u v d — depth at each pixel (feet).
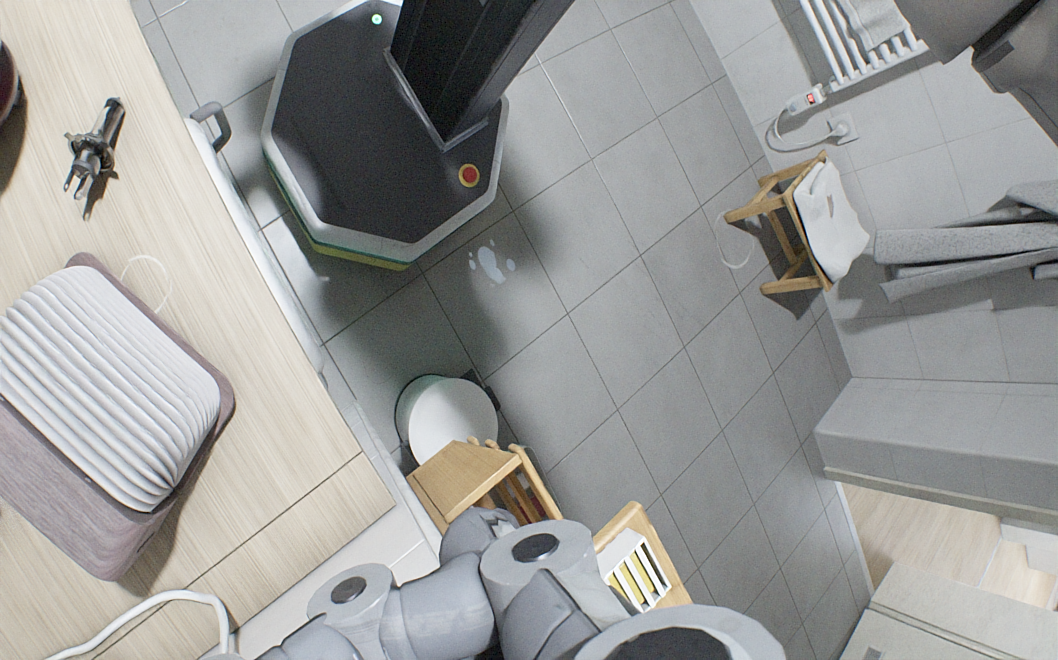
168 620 1.258
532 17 2.252
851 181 5.191
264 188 4.073
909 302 5.232
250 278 1.389
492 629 0.250
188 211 1.329
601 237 5.157
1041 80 0.498
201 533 1.310
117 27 1.249
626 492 5.168
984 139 3.731
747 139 5.939
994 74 0.562
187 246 1.327
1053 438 3.605
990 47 0.543
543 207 4.949
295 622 1.189
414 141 3.682
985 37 0.551
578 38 5.161
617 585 0.926
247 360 1.379
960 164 4.037
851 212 5.169
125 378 1.053
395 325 4.432
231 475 1.349
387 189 3.606
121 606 1.211
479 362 4.681
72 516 0.918
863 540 6.588
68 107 1.199
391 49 3.525
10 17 1.123
